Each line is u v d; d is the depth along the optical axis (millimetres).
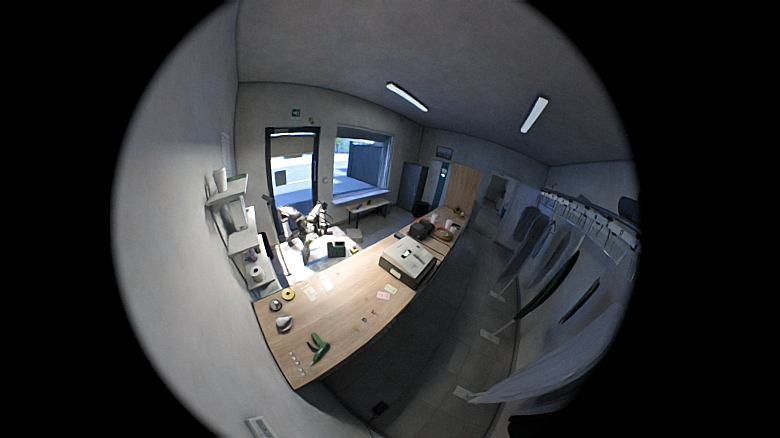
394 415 470
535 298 465
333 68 1005
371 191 3729
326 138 2165
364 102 2261
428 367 949
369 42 563
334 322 672
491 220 5136
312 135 1954
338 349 531
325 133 2101
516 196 2686
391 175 3963
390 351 1147
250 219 820
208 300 189
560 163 1100
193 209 234
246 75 603
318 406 284
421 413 462
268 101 1147
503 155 2639
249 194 1588
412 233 1568
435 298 1844
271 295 705
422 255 1111
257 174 1575
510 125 1302
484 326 1319
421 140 4292
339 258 1386
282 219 1205
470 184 2120
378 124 2799
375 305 819
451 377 788
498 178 8134
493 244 3363
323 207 1481
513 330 1108
